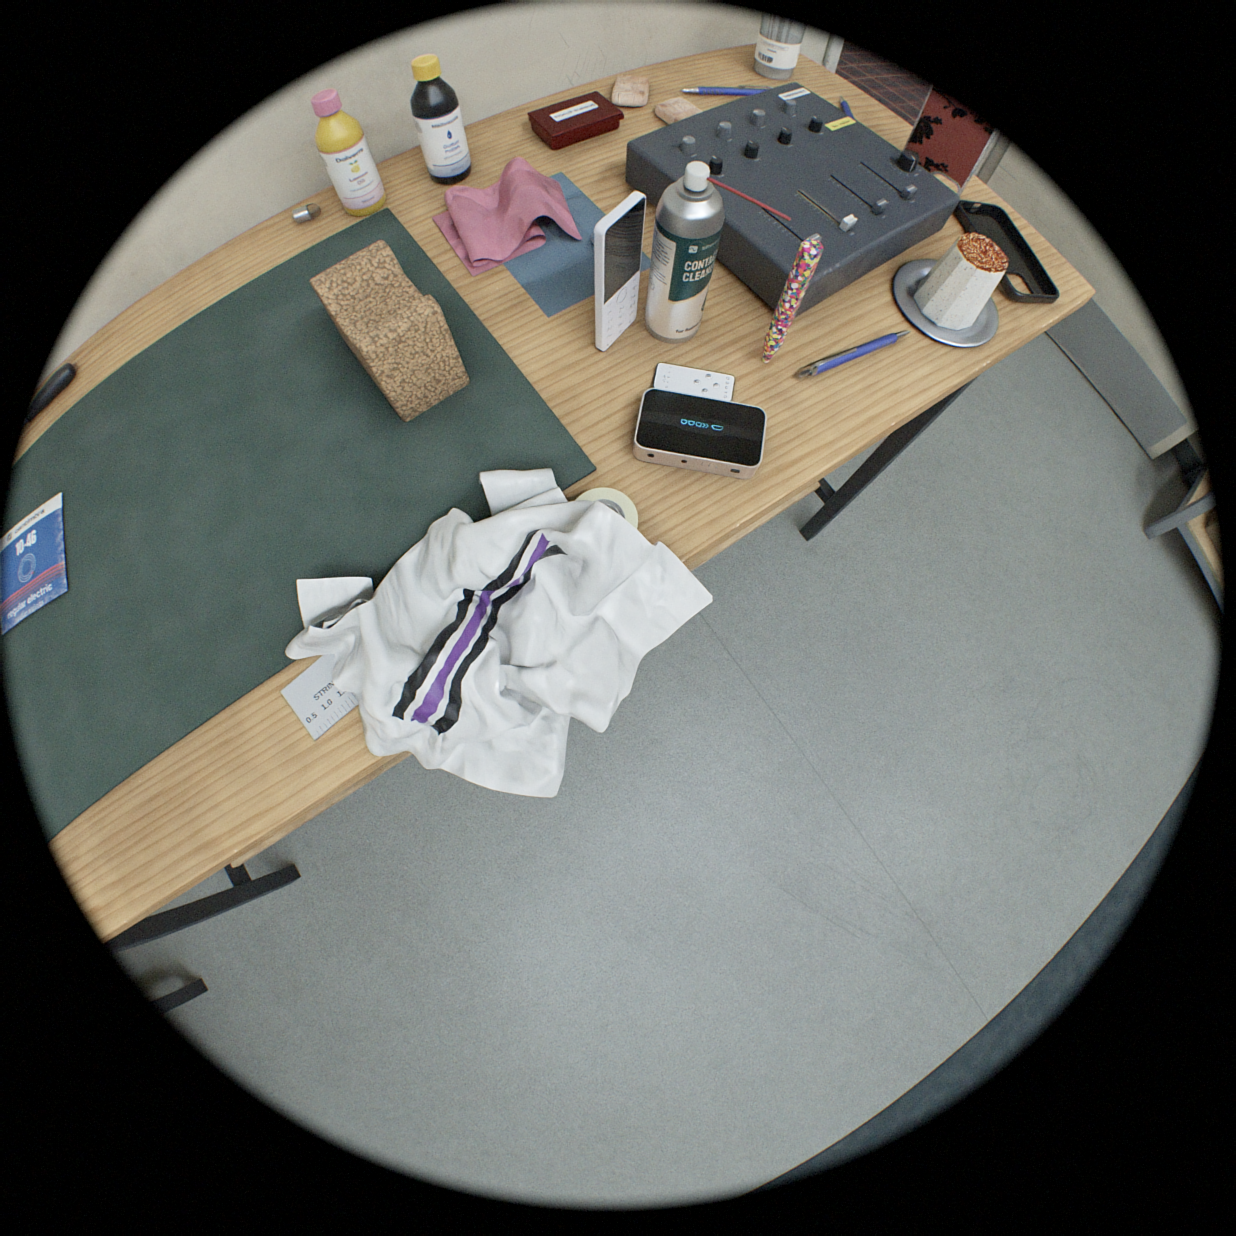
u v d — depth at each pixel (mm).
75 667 393
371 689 341
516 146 554
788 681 1265
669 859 1161
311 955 1089
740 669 1270
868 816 1188
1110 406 1501
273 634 404
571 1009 1077
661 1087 1034
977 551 1359
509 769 420
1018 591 1332
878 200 469
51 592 406
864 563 1344
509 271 502
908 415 471
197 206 475
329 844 1153
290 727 391
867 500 1389
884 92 1904
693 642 1285
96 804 369
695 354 480
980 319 500
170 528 426
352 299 406
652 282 430
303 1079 1010
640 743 1224
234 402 458
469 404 458
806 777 1209
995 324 494
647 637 423
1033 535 1375
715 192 359
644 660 1272
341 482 438
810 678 1267
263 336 477
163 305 495
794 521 1369
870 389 475
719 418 438
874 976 1097
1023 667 1281
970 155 469
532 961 1101
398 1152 971
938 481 1409
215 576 416
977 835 1176
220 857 365
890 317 498
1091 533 1382
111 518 428
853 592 1324
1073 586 1339
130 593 411
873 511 1381
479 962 1098
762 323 491
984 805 1194
